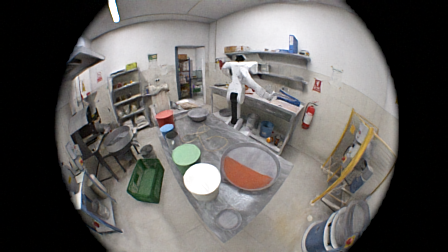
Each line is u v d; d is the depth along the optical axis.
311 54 1.065
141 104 2.165
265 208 0.962
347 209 0.251
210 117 1.016
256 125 2.079
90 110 0.560
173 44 2.105
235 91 1.393
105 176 0.874
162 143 0.657
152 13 0.975
